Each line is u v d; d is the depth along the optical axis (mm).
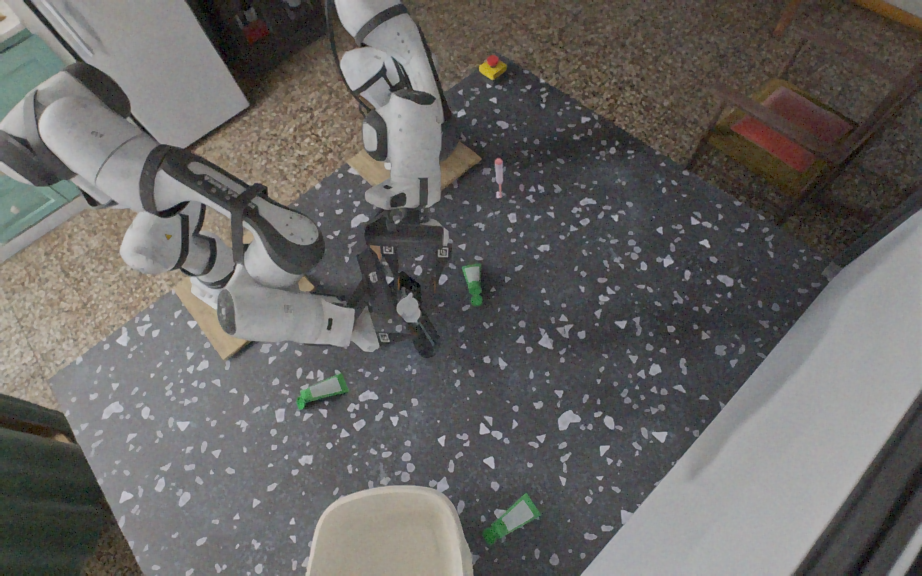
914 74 1300
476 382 1183
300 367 1241
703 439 1019
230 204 675
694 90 2702
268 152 2774
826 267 1235
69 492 1763
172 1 2278
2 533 1488
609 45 2930
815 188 1754
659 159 1443
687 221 1337
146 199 676
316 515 1076
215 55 2575
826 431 517
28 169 686
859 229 2219
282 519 1078
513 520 1003
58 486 1712
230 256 1198
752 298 1218
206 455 1159
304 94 2971
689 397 1121
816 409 594
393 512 1056
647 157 1450
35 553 1584
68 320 2374
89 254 2551
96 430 1211
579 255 1318
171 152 674
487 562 1005
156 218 991
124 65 2310
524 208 1404
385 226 742
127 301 2395
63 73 715
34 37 2058
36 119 673
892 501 293
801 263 1249
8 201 2394
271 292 727
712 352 1164
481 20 3145
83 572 1844
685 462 990
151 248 976
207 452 1162
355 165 1516
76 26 2084
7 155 670
